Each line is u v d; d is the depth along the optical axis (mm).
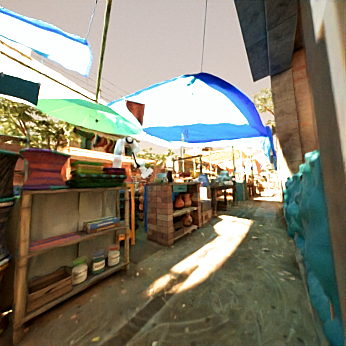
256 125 2112
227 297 868
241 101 1618
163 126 3227
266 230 2044
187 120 2710
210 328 686
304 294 871
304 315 735
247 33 1991
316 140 2063
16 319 656
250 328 679
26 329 709
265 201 5064
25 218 703
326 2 103
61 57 1568
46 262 908
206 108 2104
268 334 650
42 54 1589
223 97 1716
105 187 1062
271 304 809
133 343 629
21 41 1307
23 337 672
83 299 889
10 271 856
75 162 946
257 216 2896
